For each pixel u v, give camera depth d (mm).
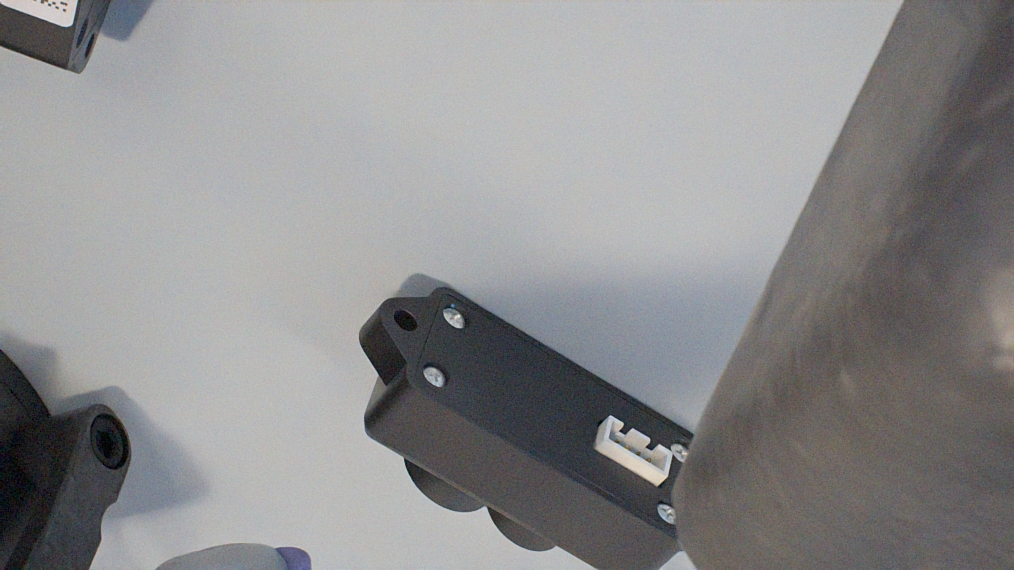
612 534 238
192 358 256
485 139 229
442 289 241
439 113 228
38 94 236
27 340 259
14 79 236
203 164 238
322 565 273
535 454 234
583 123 225
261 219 241
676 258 234
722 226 230
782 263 61
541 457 234
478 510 262
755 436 54
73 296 253
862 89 64
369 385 253
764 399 53
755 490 55
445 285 242
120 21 228
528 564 266
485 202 234
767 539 56
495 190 233
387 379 235
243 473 266
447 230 237
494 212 235
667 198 229
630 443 242
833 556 54
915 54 55
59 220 247
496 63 223
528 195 232
